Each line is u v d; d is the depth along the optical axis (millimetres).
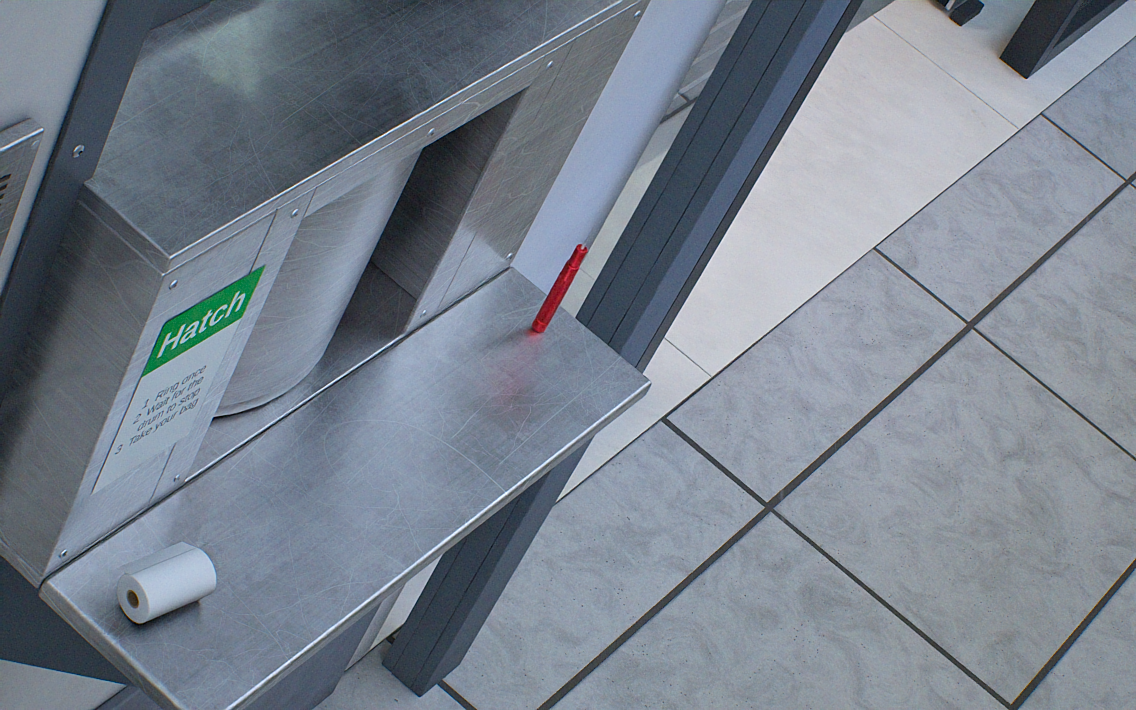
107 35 1492
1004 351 3999
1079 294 4175
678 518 3469
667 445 3557
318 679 2936
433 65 1811
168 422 1768
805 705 3324
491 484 2000
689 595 3378
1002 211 4252
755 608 3408
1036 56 4526
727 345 3748
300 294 1873
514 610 3244
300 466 1936
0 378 1691
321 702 3028
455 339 2095
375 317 2076
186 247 1593
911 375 3870
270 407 1965
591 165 2491
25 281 1624
